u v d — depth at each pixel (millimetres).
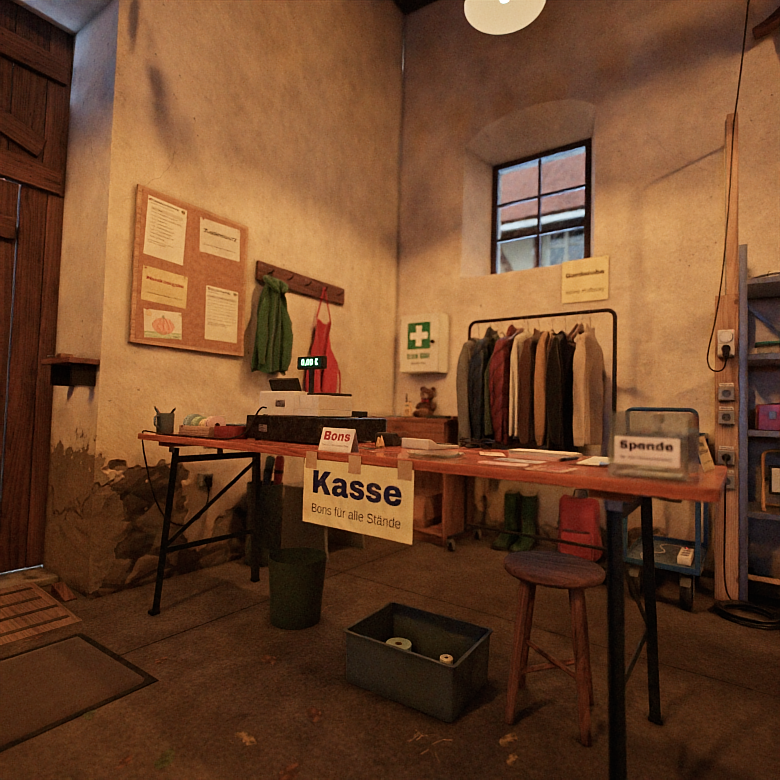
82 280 2456
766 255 2737
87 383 2287
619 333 3165
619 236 3197
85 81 2555
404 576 2681
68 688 1528
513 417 2969
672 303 2998
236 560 2875
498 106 3767
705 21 2982
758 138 2790
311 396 1851
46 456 2573
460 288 3863
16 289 2468
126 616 2075
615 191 3227
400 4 4218
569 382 3043
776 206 2721
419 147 4169
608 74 3303
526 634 1600
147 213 2427
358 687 1593
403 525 1343
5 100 2432
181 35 2616
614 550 1106
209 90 2748
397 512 1356
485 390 3072
